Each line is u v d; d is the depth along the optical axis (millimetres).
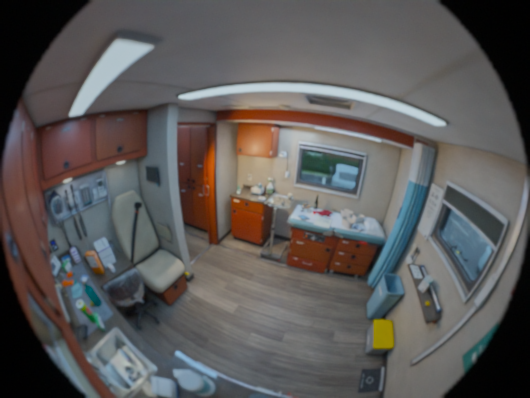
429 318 591
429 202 1221
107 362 312
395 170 2155
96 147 943
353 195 2552
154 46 262
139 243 1664
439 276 806
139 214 1690
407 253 1554
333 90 727
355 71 461
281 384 910
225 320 1619
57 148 534
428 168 1206
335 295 2020
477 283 299
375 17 133
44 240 264
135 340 527
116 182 1452
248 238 2975
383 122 1319
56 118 403
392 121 1128
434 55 132
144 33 198
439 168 1094
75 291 555
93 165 968
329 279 2321
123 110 1107
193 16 195
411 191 1384
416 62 214
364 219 2336
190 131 2608
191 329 1415
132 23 132
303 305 1892
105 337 425
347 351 1193
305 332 1512
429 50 129
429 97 368
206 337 1361
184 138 2685
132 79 494
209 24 245
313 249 2350
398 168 2113
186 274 1854
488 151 327
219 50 414
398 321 1139
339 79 597
